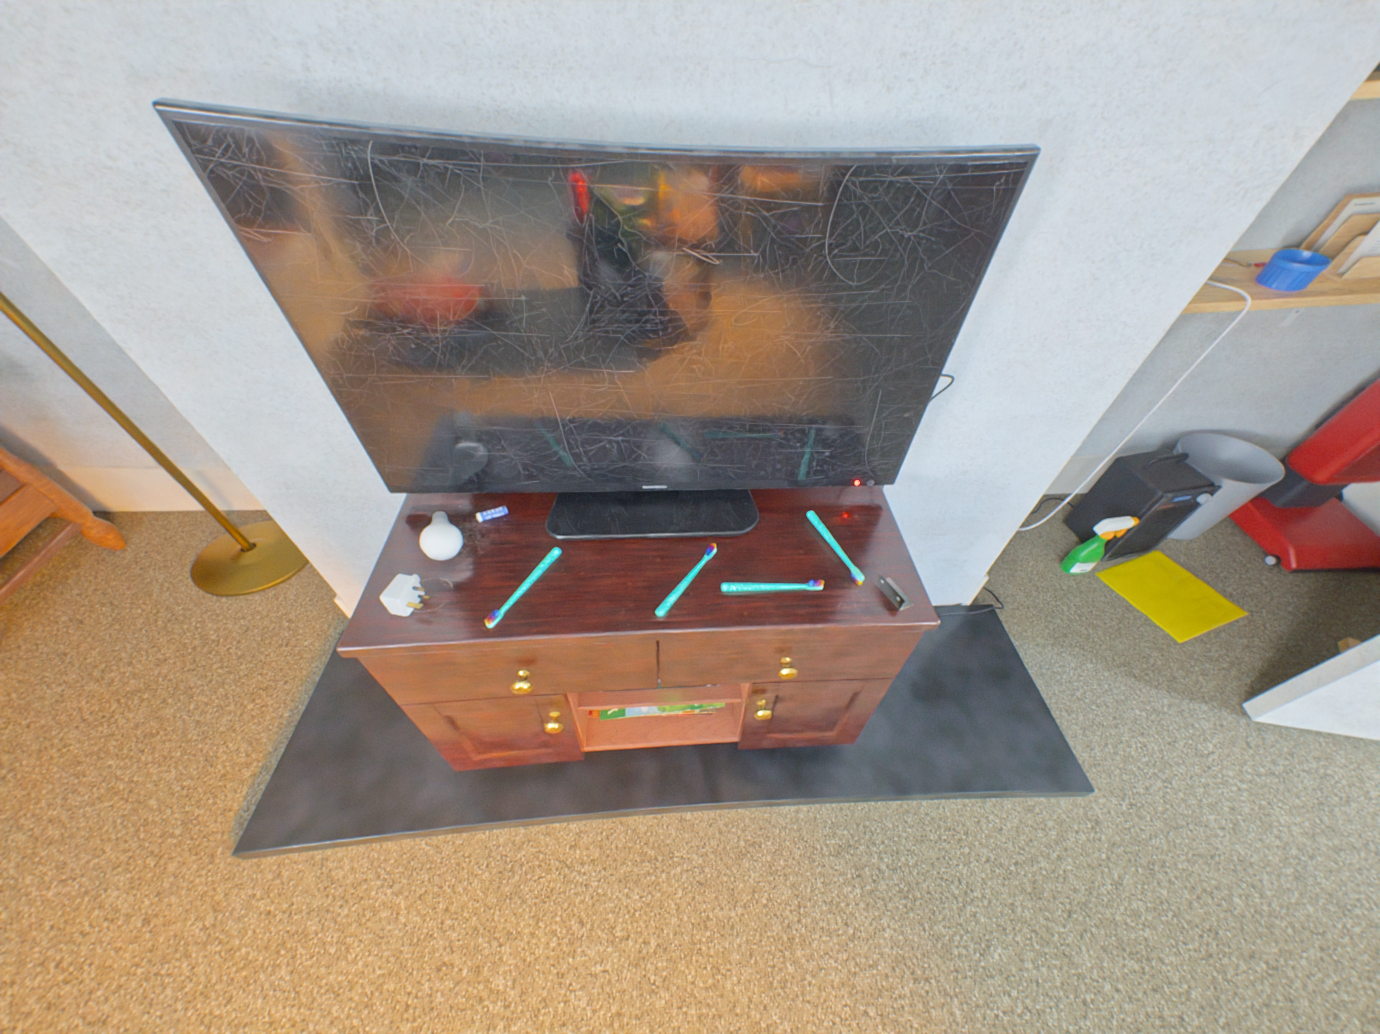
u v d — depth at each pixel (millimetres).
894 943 1110
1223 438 1817
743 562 941
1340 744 1438
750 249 701
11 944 1096
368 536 1224
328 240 670
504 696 964
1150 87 737
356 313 733
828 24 661
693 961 1077
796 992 1056
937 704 1398
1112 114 752
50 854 1183
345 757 1263
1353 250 1295
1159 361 1643
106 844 1192
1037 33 687
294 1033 1012
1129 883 1206
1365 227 1305
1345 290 1278
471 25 644
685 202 658
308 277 699
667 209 662
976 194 680
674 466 960
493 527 972
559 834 1205
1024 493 1271
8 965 1077
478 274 703
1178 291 939
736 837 1212
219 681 1418
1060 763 1319
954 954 1106
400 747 1279
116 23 642
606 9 640
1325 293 1269
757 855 1192
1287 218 1385
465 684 920
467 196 642
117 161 725
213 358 908
